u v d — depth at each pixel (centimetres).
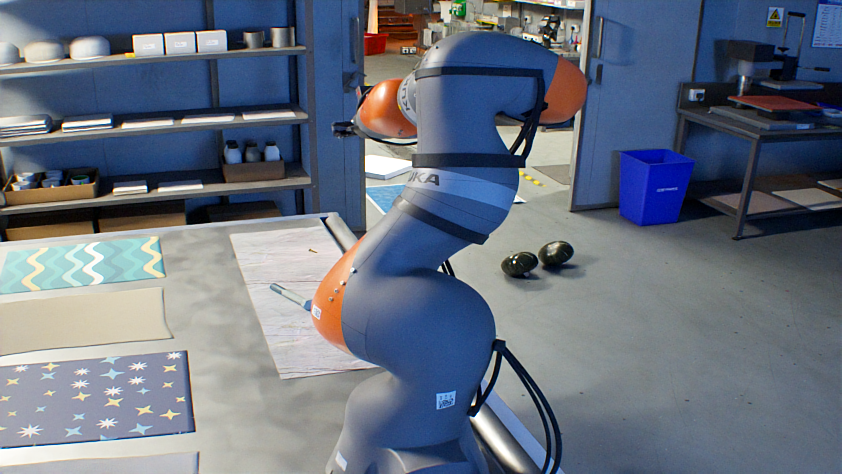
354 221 440.7
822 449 245.6
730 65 470.7
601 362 306.8
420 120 100.4
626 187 462.3
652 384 290.2
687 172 445.9
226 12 362.5
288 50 337.9
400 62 1097.2
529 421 267.2
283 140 404.5
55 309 168.3
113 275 187.3
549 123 106.5
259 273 190.3
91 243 207.5
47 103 362.0
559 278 385.8
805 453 243.9
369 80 943.8
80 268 191.0
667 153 468.3
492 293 368.6
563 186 533.1
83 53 324.6
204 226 221.9
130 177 381.7
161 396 136.3
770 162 520.2
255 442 124.2
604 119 456.3
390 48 1255.5
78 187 344.3
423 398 98.4
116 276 186.8
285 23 374.1
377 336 95.0
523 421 267.2
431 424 101.9
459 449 103.9
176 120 353.5
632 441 254.7
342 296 98.8
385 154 607.5
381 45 1182.1
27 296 174.4
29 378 139.6
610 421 266.6
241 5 363.0
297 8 372.0
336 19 380.7
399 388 99.7
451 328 93.7
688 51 450.2
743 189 424.3
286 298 177.1
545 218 470.2
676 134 477.4
